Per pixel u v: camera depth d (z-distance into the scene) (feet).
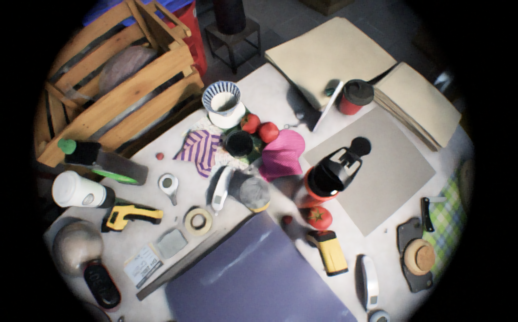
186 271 1.609
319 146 1.948
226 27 4.170
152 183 1.936
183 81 2.532
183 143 2.056
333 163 0.984
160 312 1.549
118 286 1.632
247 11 6.057
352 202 1.754
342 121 2.023
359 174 1.832
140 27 3.141
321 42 2.288
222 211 1.806
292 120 2.062
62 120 2.755
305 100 2.131
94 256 1.636
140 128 2.644
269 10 6.011
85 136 2.120
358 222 1.694
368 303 1.378
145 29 3.174
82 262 1.536
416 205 1.700
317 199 1.193
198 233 1.701
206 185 1.895
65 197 1.355
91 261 1.613
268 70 2.296
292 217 1.681
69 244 1.480
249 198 1.499
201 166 1.907
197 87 2.771
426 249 1.464
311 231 1.612
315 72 2.138
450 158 1.814
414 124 1.825
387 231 1.651
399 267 1.543
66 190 1.369
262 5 6.125
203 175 1.913
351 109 1.880
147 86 2.221
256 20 5.871
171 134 2.101
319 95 2.034
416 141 1.901
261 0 6.227
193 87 2.722
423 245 1.503
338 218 1.721
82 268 1.553
